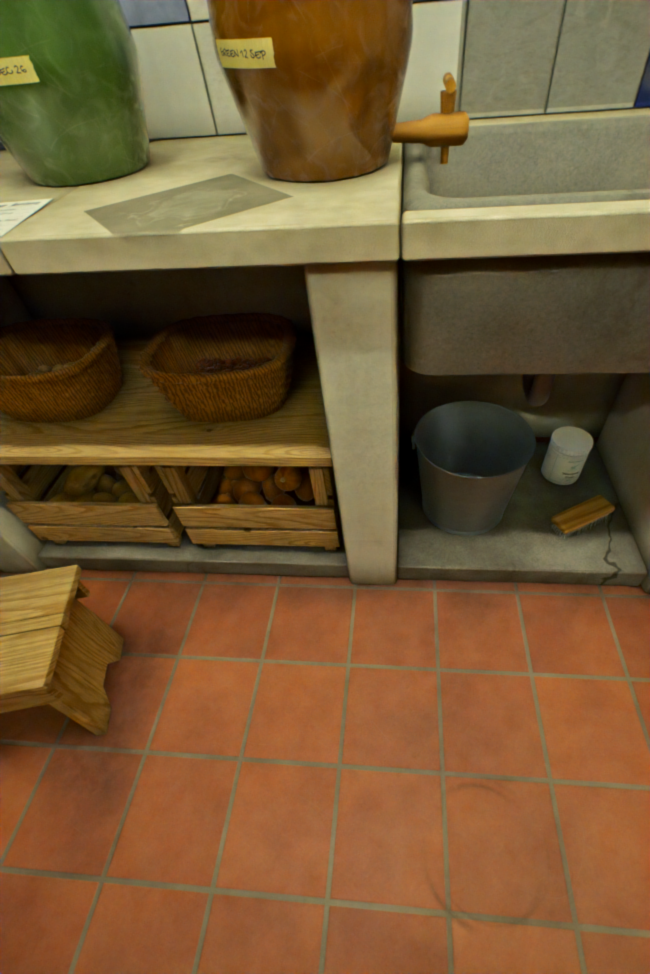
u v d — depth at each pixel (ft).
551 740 2.945
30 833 2.789
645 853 2.543
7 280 3.656
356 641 3.475
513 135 2.548
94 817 2.823
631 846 2.567
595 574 3.536
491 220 1.626
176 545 3.929
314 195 1.914
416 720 3.076
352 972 2.308
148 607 3.787
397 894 2.494
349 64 1.685
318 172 1.988
